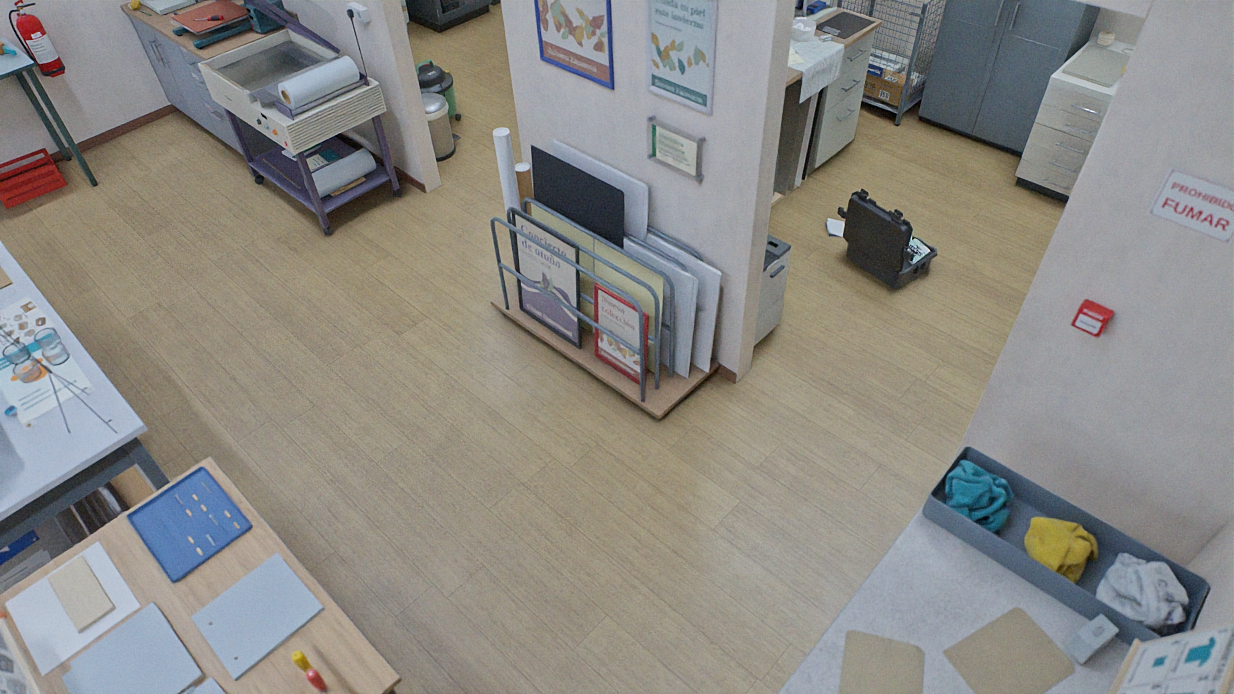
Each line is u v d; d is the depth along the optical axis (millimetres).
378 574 3210
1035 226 4659
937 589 2286
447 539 3315
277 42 4968
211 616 2235
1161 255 2133
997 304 4199
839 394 3798
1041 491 2400
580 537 3300
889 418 3684
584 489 3468
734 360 3782
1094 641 2062
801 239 4646
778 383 3862
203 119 5566
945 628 2203
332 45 4609
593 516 3370
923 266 4288
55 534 3133
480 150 5465
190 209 5099
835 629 2214
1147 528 2646
